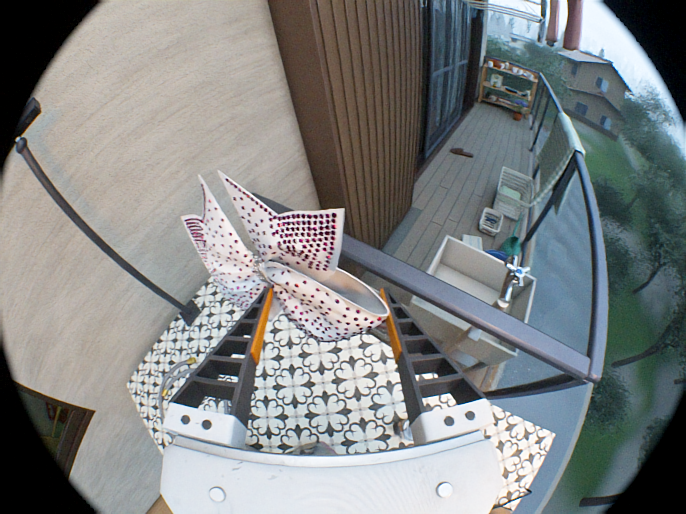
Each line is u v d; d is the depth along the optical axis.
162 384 0.423
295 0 0.338
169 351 0.487
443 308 0.442
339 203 0.953
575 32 0.215
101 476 0.289
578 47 0.231
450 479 0.050
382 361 0.445
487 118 2.722
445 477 0.051
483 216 1.623
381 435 0.360
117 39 0.154
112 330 0.415
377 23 0.539
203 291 0.587
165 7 0.185
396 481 0.051
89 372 0.342
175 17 0.224
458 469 0.053
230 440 0.062
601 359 0.285
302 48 0.464
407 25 0.652
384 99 0.808
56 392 0.214
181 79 0.343
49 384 0.196
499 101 2.994
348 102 0.657
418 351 0.119
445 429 0.070
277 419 0.391
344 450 0.349
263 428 0.380
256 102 0.550
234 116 0.520
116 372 0.437
